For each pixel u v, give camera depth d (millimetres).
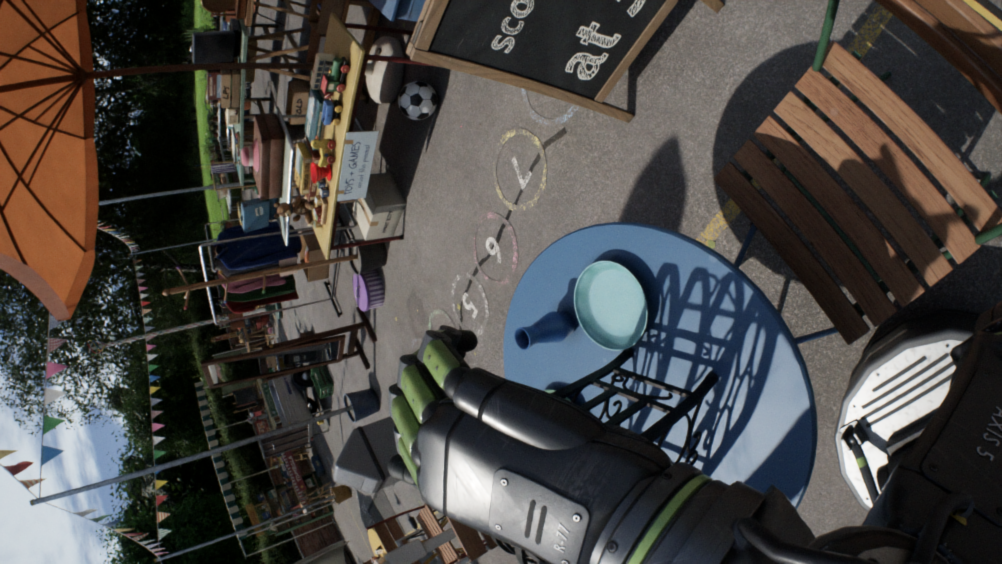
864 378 736
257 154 2662
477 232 2168
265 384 8552
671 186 1293
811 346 1028
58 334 8120
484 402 161
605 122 1434
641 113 1314
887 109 480
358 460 2378
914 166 469
